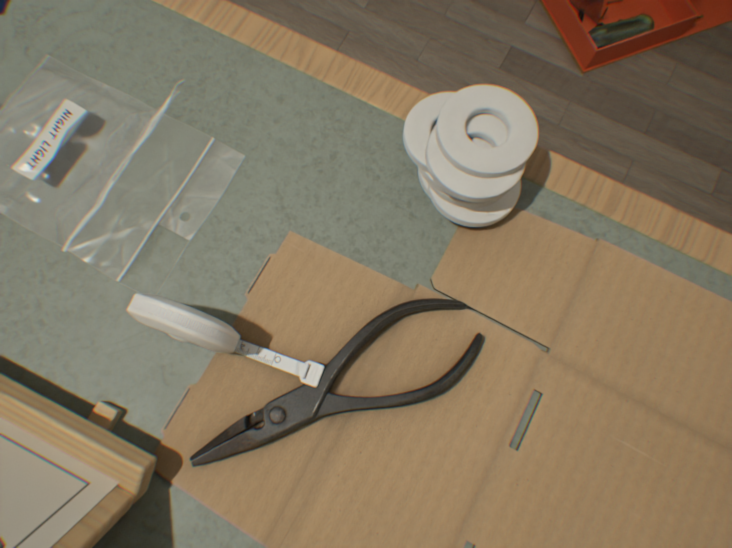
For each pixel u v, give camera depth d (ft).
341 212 0.966
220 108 1.025
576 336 0.892
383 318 0.872
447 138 0.835
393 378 0.876
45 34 1.074
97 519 0.714
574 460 0.840
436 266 0.937
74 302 0.925
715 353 0.883
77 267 0.942
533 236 0.940
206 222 0.963
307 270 0.927
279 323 0.902
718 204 3.556
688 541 0.808
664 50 3.880
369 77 1.041
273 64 1.050
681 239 0.946
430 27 3.951
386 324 0.878
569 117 3.740
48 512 0.695
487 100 0.855
